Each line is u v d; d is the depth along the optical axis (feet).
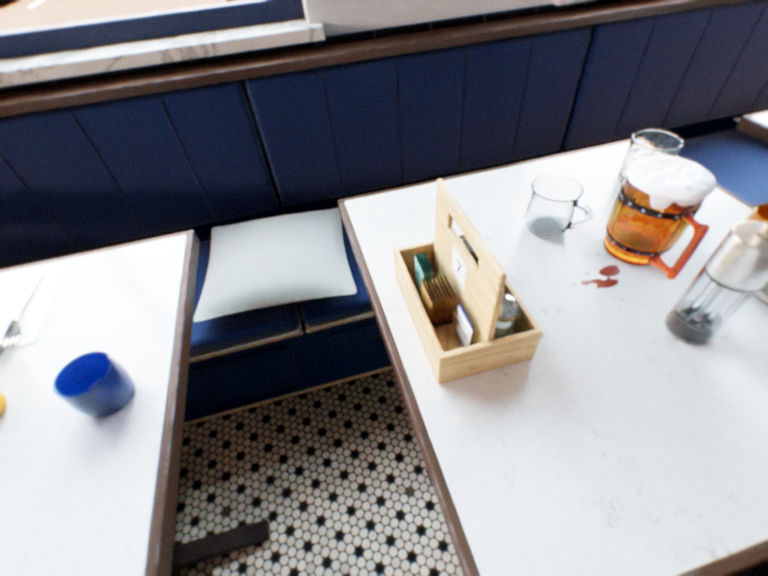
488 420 1.496
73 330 1.936
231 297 2.962
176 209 3.758
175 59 3.008
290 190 3.944
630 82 4.148
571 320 1.797
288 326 3.096
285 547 3.304
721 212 2.264
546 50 3.667
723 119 5.023
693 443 1.393
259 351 3.317
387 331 1.818
